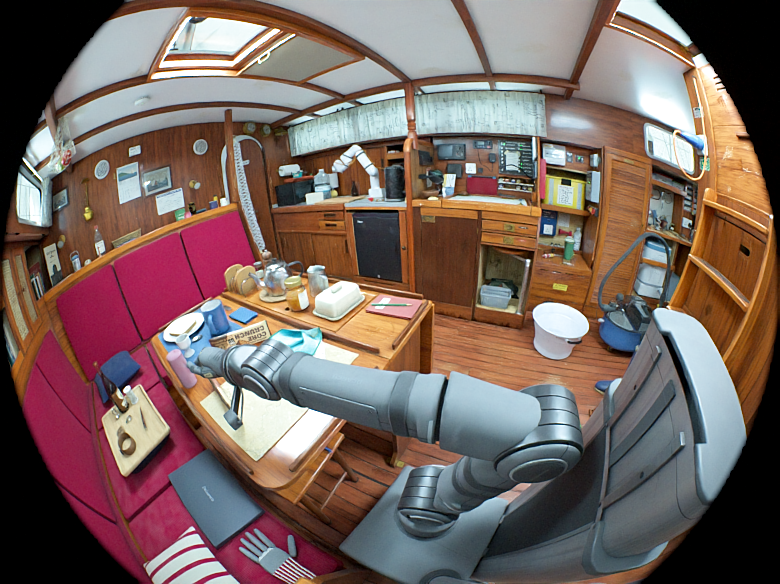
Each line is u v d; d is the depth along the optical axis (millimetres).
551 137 1421
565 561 70
